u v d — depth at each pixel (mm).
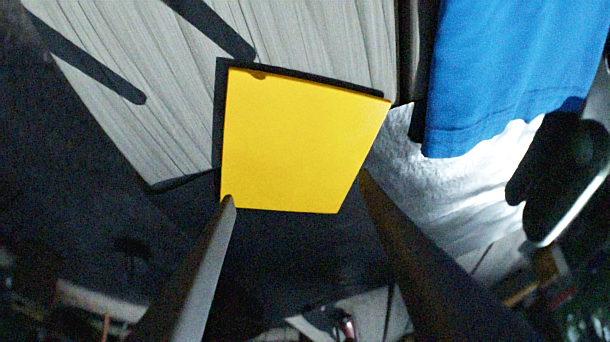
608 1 79
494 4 86
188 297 60
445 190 196
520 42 100
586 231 3629
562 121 164
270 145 134
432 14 103
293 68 113
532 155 186
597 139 136
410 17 105
